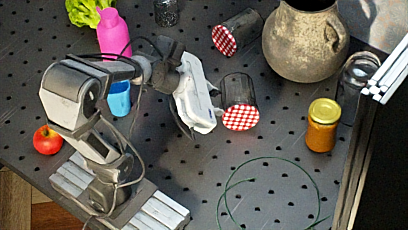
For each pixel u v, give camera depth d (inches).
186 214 59.79
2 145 66.68
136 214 59.96
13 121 68.29
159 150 65.63
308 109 67.72
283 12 64.26
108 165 54.03
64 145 66.39
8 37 74.87
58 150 65.47
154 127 67.20
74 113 46.57
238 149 65.34
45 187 63.77
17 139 67.02
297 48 64.94
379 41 70.90
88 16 73.48
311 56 64.93
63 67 47.12
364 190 31.55
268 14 75.32
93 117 48.08
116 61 52.98
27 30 75.36
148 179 63.83
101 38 65.17
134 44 73.56
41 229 96.00
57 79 46.48
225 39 70.13
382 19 68.61
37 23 75.91
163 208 60.19
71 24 75.62
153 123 67.48
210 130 66.96
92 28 75.15
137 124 67.49
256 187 62.88
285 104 68.18
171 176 63.91
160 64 56.55
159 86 58.20
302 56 65.01
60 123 48.00
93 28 75.14
